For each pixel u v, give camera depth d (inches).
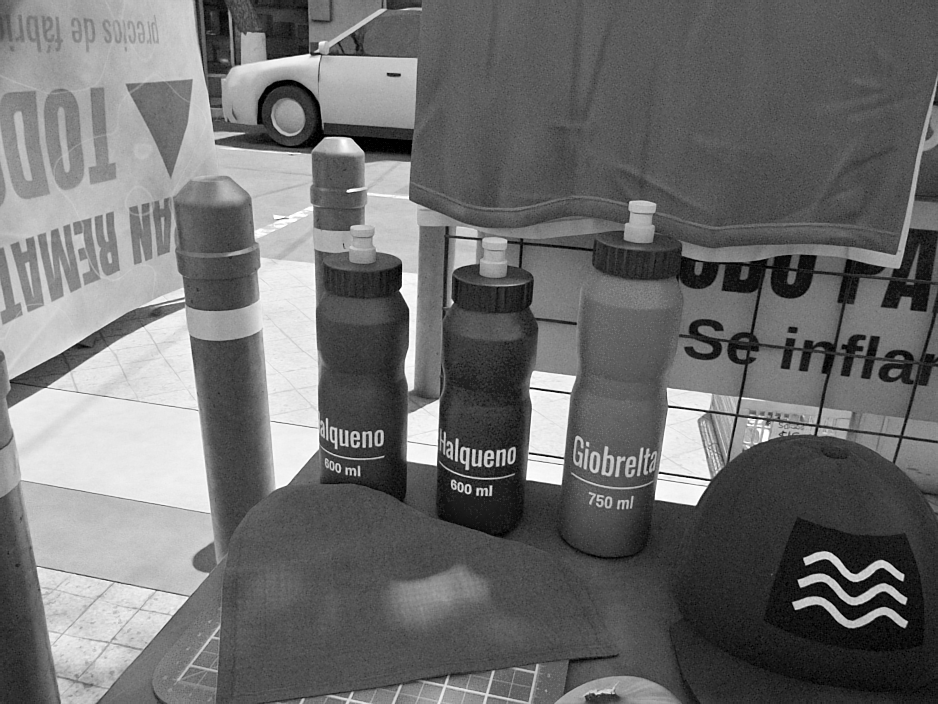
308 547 23.53
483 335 22.26
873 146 29.30
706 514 21.21
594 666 19.78
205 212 48.23
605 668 19.73
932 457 87.87
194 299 50.63
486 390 22.89
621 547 23.67
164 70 121.23
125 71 112.42
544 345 42.89
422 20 31.16
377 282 22.93
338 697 18.34
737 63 29.02
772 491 19.73
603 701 15.46
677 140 30.70
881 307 38.35
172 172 126.64
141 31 114.19
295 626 20.36
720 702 18.18
